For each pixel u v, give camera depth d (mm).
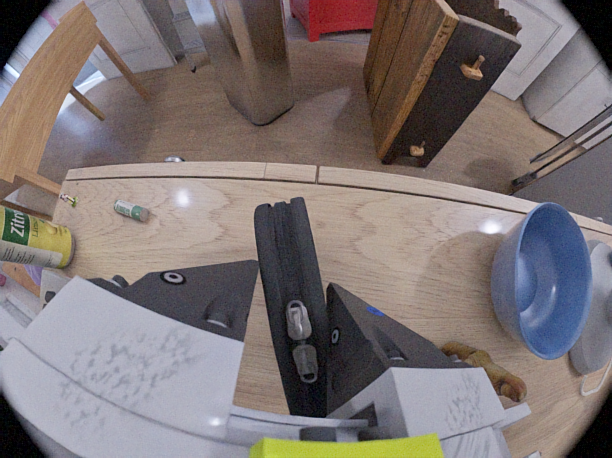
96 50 1086
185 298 52
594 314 136
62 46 482
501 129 1185
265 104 1057
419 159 1048
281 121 1215
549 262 169
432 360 59
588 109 753
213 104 1274
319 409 85
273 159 1162
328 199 209
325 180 214
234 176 219
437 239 197
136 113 1316
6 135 340
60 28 423
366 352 62
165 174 224
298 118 1216
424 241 197
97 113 1243
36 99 443
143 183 222
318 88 1266
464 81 530
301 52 1358
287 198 210
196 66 1385
